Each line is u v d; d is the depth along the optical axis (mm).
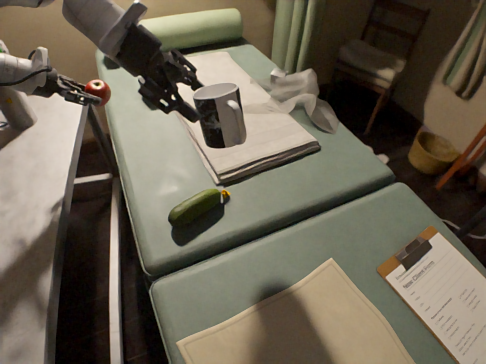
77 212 1484
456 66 1542
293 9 1477
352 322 507
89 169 1697
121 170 753
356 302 533
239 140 461
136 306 1179
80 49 1338
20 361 464
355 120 2159
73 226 1425
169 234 618
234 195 700
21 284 567
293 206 685
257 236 647
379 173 774
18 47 1188
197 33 1182
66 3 357
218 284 549
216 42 1278
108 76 1069
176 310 512
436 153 1951
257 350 472
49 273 590
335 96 2380
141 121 883
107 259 1316
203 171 750
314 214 708
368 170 780
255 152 777
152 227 628
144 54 407
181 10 1422
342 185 738
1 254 609
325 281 560
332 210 705
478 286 551
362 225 656
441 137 1823
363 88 2428
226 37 1261
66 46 1296
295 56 1594
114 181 1463
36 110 994
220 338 482
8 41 1146
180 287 541
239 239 633
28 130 915
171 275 576
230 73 1072
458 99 1695
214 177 730
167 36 1136
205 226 636
